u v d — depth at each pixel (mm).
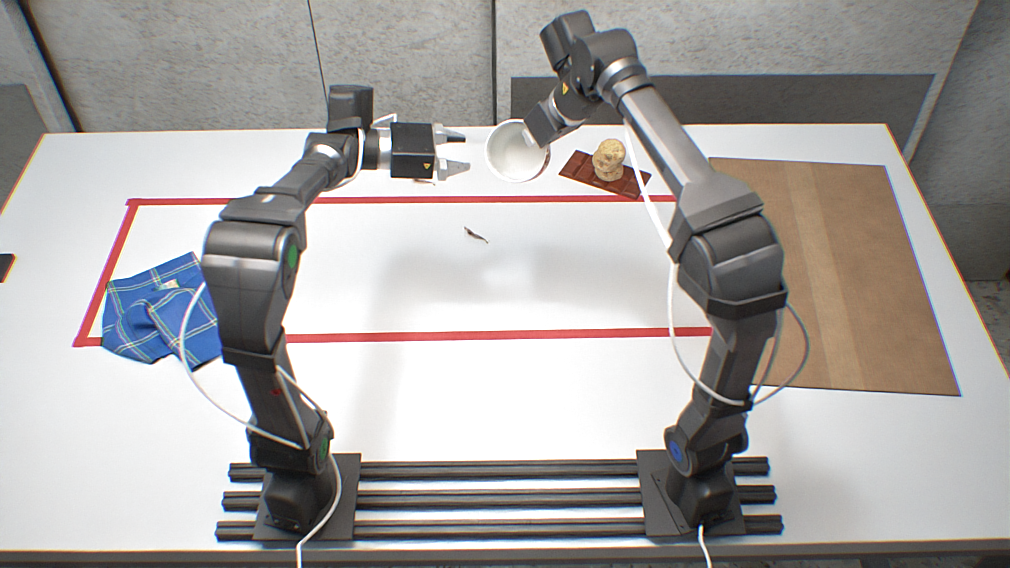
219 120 2018
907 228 1501
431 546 1117
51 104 1902
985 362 1307
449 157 1634
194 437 1228
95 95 1960
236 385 1288
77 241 1492
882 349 1319
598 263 1449
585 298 1398
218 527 1117
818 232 1489
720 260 830
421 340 1342
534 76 1852
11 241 1494
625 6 1732
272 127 2035
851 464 1192
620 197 1557
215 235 844
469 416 1249
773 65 1837
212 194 1570
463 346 1334
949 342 1333
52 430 1236
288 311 1383
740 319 846
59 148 1663
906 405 1256
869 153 1637
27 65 1815
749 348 879
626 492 1146
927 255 1458
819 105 1913
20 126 1931
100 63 1897
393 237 1493
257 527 1107
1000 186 2193
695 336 1345
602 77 941
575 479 1181
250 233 844
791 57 1823
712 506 1064
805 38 1788
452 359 1318
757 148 1648
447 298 1400
